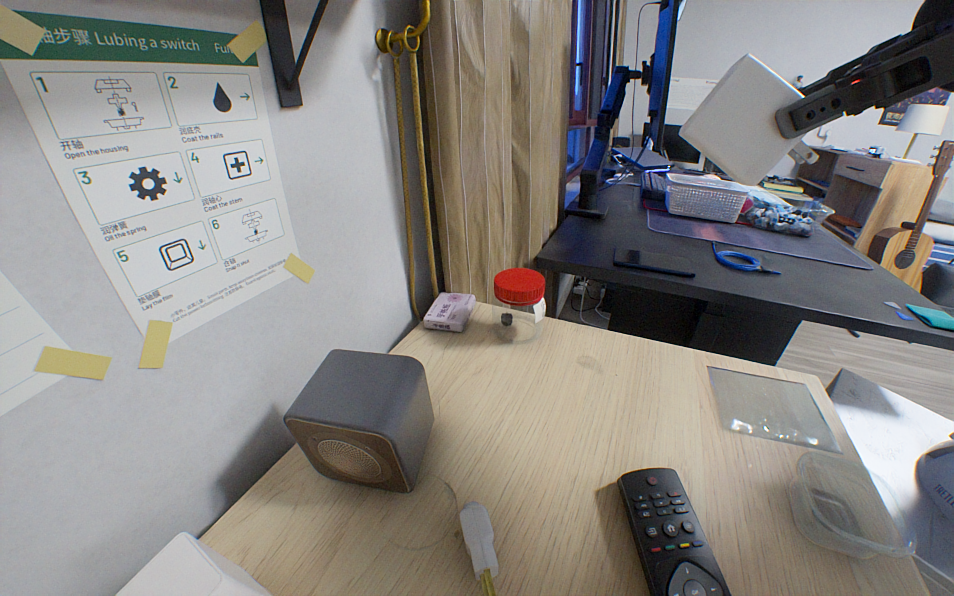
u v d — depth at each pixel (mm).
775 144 183
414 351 406
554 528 217
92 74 129
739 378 328
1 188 109
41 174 122
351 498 241
